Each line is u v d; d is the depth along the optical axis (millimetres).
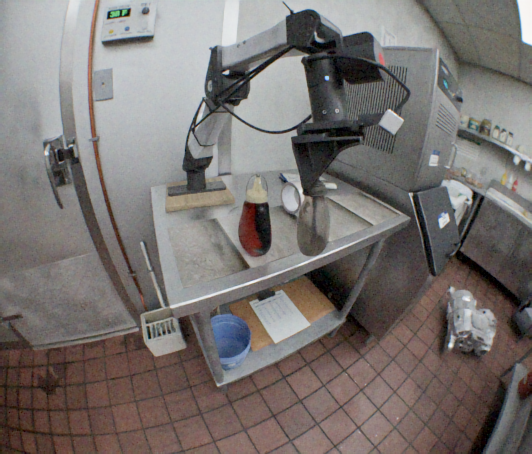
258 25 603
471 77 1370
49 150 437
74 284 760
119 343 975
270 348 911
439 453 386
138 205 783
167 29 476
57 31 248
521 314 850
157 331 983
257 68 278
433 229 704
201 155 573
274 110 861
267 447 621
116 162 652
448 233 799
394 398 779
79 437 411
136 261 900
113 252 815
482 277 1591
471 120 1552
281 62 743
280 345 927
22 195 464
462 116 1653
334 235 532
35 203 515
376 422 681
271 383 916
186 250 440
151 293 1036
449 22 771
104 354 885
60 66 342
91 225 702
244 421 731
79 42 334
